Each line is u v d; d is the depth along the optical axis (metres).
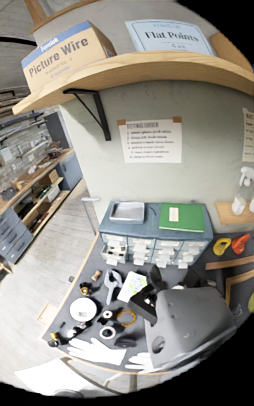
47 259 1.670
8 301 1.124
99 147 0.474
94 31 0.108
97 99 0.357
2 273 1.554
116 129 0.404
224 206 0.310
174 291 0.090
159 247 0.417
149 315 0.076
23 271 1.553
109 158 0.485
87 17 0.151
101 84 0.253
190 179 0.374
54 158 2.628
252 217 0.173
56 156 2.612
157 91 0.267
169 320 0.052
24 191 1.806
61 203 2.722
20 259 1.757
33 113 2.345
